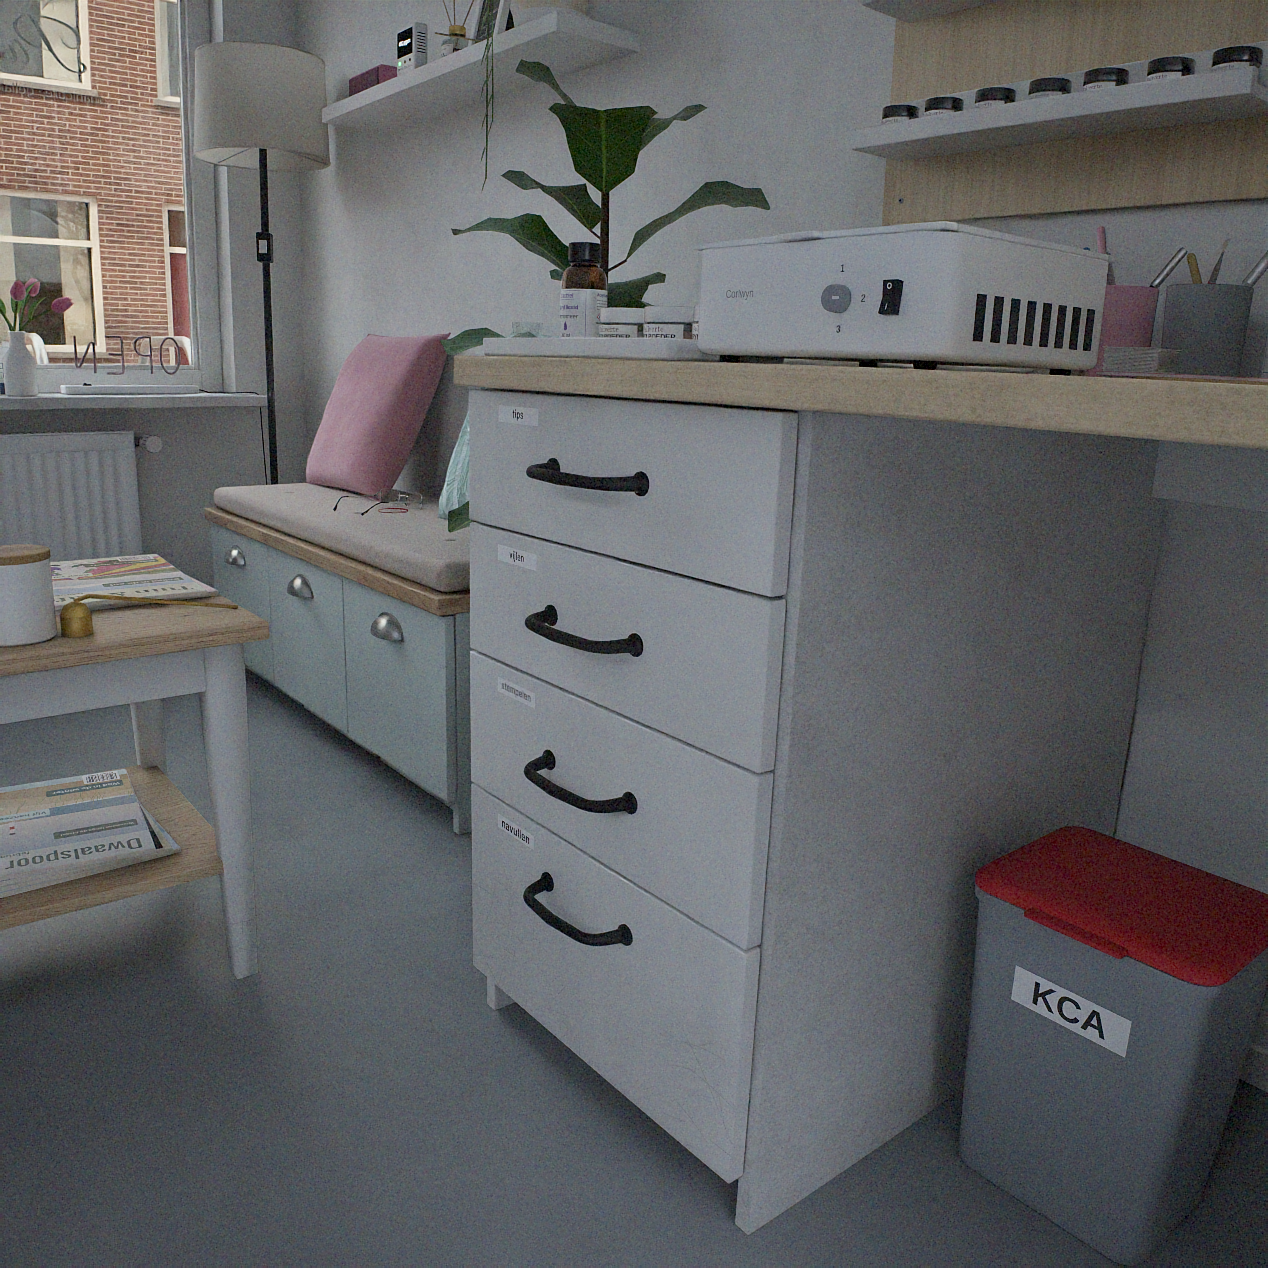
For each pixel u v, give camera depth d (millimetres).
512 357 971
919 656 897
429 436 2437
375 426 2272
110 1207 923
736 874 847
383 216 2479
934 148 1258
